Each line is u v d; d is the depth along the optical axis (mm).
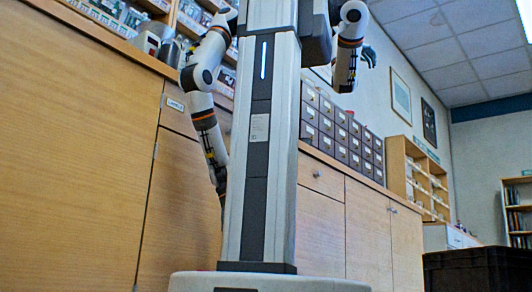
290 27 1184
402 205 2971
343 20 1428
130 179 1225
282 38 1182
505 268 1490
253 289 889
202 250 1406
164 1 1912
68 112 1105
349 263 2214
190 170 1418
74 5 1557
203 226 1426
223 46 1426
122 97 1246
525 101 5928
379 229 2590
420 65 5403
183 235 1351
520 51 4997
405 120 4830
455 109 6481
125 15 1891
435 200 4960
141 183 1253
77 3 1564
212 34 1423
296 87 1189
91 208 1116
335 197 2206
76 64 1144
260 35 1205
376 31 4549
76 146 1108
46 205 1024
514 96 6033
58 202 1048
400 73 4991
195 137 1463
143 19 1809
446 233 3660
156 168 1306
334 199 2208
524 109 5906
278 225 1013
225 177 1354
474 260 1585
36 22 1073
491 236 5700
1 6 1011
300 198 1933
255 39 1206
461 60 5245
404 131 4782
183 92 1334
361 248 2353
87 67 1169
